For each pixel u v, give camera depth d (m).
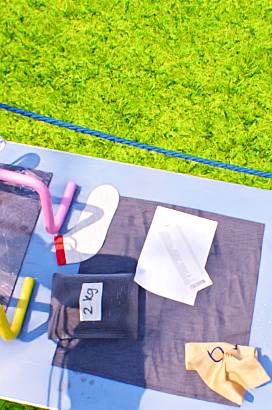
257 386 0.890
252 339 0.922
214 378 0.886
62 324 0.878
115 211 1.017
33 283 0.944
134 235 0.997
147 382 0.888
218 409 0.874
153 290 0.949
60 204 1.003
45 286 0.956
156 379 0.891
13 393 0.880
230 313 0.938
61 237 0.990
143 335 0.920
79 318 0.874
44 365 0.899
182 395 0.881
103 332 0.878
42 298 0.947
